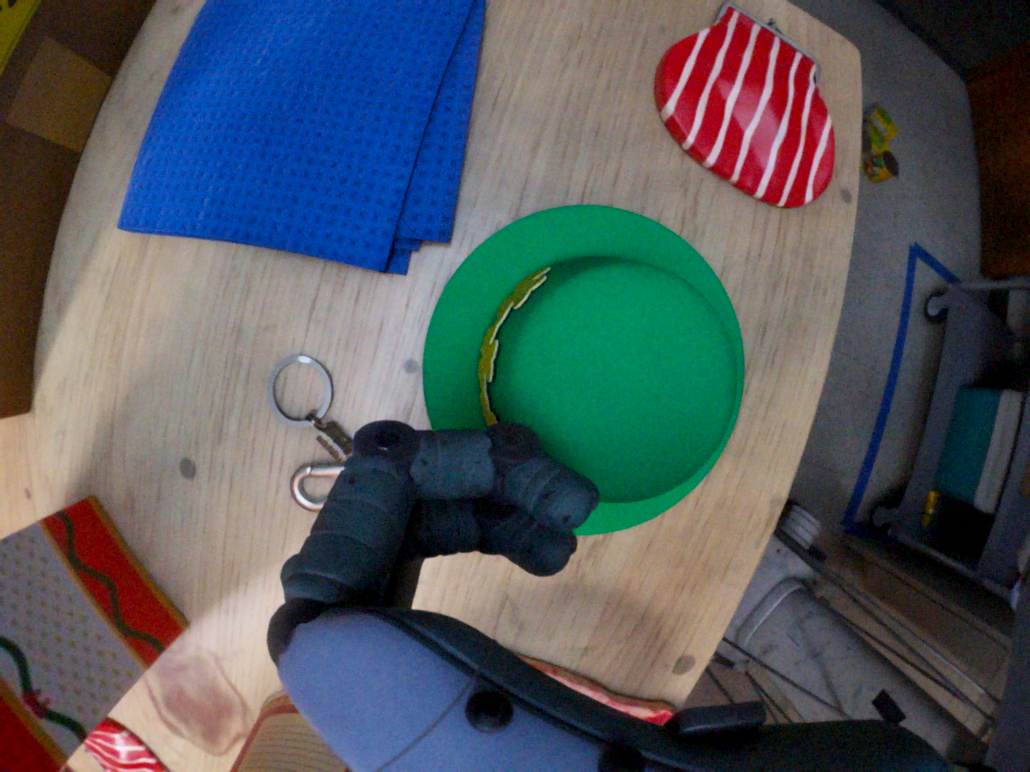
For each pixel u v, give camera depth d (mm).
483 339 196
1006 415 752
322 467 197
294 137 177
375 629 59
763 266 201
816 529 831
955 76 1007
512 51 188
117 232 188
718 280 199
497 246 194
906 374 1106
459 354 198
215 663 212
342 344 198
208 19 166
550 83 190
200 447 200
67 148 166
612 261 152
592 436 145
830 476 1123
